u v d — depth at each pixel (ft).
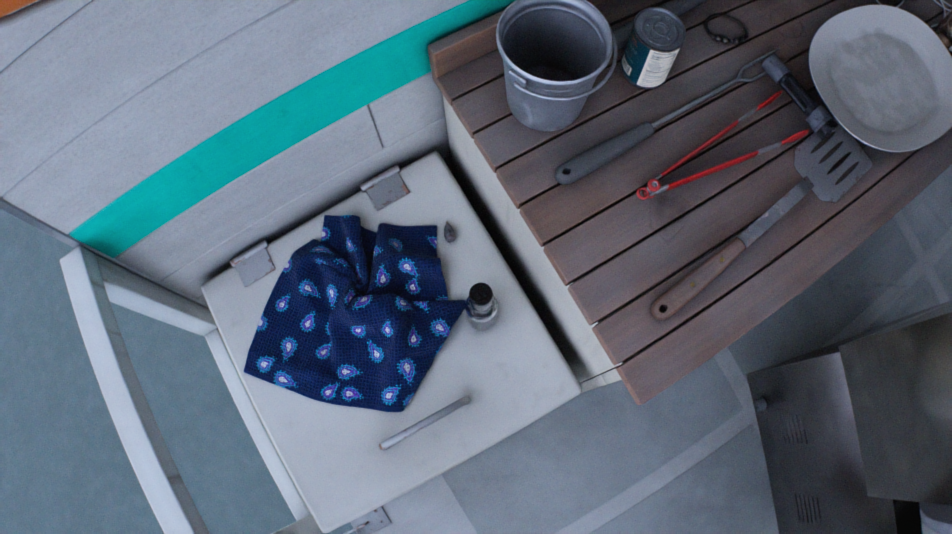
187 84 1.914
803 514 4.011
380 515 4.909
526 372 3.105
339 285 3.134
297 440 3.029
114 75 1.651
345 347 3.085
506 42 2.330
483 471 5.012
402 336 3.024
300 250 3.236
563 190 2.535
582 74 2.552
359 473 2.988
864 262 5.397
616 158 2.567
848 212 2.502
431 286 3.188
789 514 4.259
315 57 2.203
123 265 2.648
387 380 3.036
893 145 2.499
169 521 1.998
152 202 2.386
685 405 5.115
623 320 2.402
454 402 2.933
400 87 2.739
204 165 2.396
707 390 5.141
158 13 1.555
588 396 5.153
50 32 1.340
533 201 2.524
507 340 3.145
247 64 2.015
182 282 3.187
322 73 2.326
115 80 1.673
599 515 4.905
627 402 5.133
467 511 4.930
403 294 3.198
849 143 2.556
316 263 3.205
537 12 2.312
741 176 2.546
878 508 2.974
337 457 3.008
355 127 2.829
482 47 2.622
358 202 3.333
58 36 1.365
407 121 3.046
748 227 2.423
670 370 2.351
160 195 2.380
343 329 3.084
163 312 3.036
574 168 2.493
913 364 2.385
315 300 3.176
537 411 3.056
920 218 5.505
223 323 3.180
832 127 2.457
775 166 2.557
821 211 2.504
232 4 1.714
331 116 2.633
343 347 3.082
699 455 5.008
